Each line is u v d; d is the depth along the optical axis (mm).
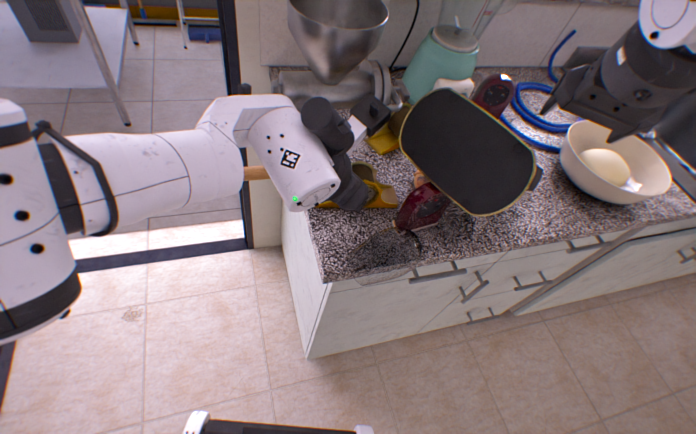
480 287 891
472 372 1434
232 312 1411
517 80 1043
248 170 685
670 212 810
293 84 537
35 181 197
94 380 1201
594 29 1047
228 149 306
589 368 1529
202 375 1264
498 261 884
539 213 737
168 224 1588
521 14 940
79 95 1954
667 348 1652
